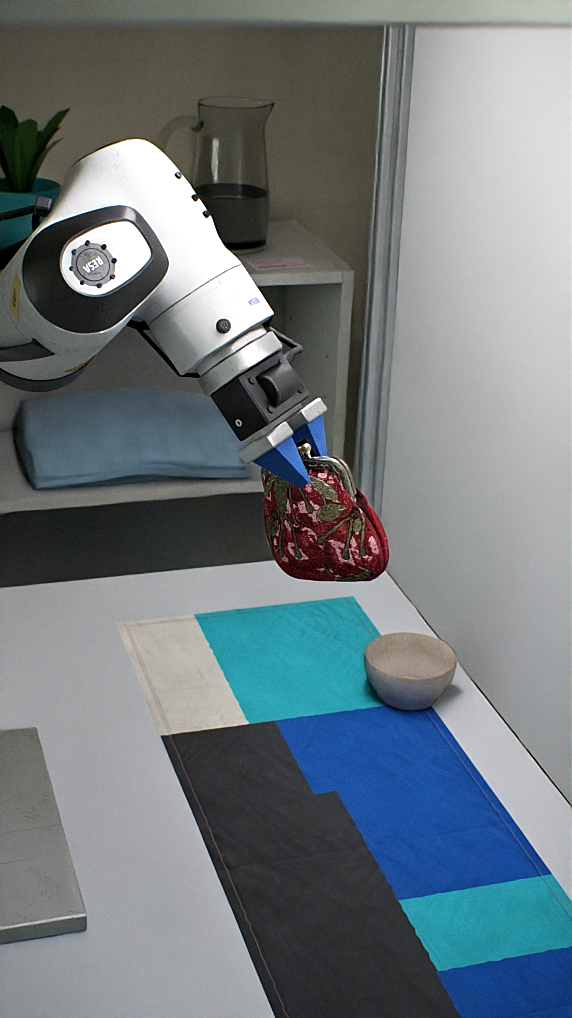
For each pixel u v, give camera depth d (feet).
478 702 5.259
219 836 4.494
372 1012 3.844
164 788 4.713
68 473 7.072
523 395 4.788
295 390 3.806
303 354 7.650
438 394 5.470
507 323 4.855
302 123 7.654
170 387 7.926
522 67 4.591
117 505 8.122
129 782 4.735
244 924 4.136
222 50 7.385
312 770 4.831
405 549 5.939
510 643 5.052
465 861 4.430
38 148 6.860
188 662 5.428
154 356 7.828
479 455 5.163
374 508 6.154
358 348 8.271
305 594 5.956
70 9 1.391
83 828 4.508
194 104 7.456
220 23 1.439
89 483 7.140
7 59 7.112
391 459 6.003
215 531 8.362
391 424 5.968
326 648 5.561
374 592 5.995
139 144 3.693
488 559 5.167
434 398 5.511
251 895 4.250
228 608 5.823
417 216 5.514
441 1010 3.860
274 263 6.986
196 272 3.671
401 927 4.149
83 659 5.423
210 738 4.979
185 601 5.862
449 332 5.322
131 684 5.278
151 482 7.213
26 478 7.198
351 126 7.735
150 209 3.647
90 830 4.501
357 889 4.293
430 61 5.271
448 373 5.363
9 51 7.100
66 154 7.377
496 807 4.685
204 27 7.314
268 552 8.516
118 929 4.100
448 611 5.561
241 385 3.712
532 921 4.194
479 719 5.157
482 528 5.193
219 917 4.162
